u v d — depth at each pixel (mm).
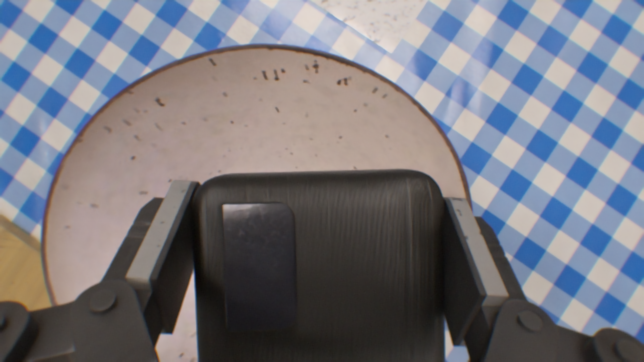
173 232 95
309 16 309
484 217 301
